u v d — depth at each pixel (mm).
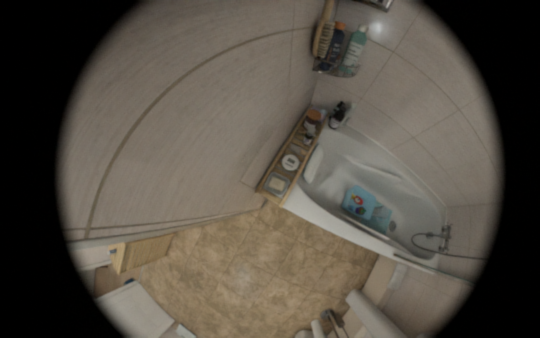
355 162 670
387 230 756
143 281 616
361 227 505
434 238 389
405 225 700
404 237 649
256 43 89
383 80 271
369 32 158
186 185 123
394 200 733
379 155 539
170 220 111
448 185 327
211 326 555
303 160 503
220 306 670
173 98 61
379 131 487
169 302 589
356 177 820
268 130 291
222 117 128
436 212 431
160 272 713
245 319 633
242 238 920
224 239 910
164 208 97
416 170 476
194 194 145
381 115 406
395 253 370
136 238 62
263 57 116
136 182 58
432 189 455
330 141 646
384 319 303
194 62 56
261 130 254
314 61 267
